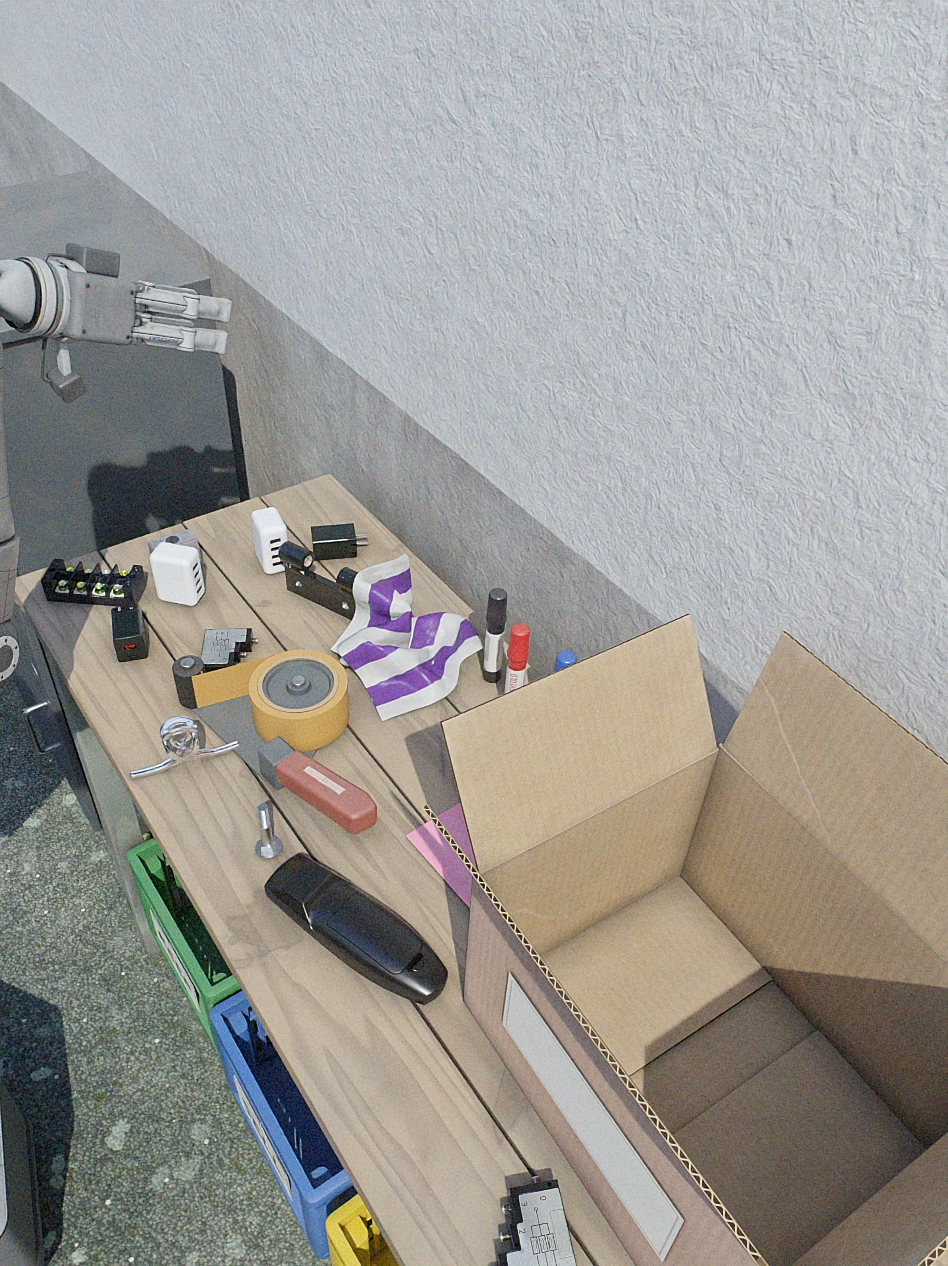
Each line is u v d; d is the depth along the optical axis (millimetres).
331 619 1189
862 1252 503
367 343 1251
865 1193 743
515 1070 786
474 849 717
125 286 886
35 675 1606
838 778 731
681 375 828
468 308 1043
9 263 841
